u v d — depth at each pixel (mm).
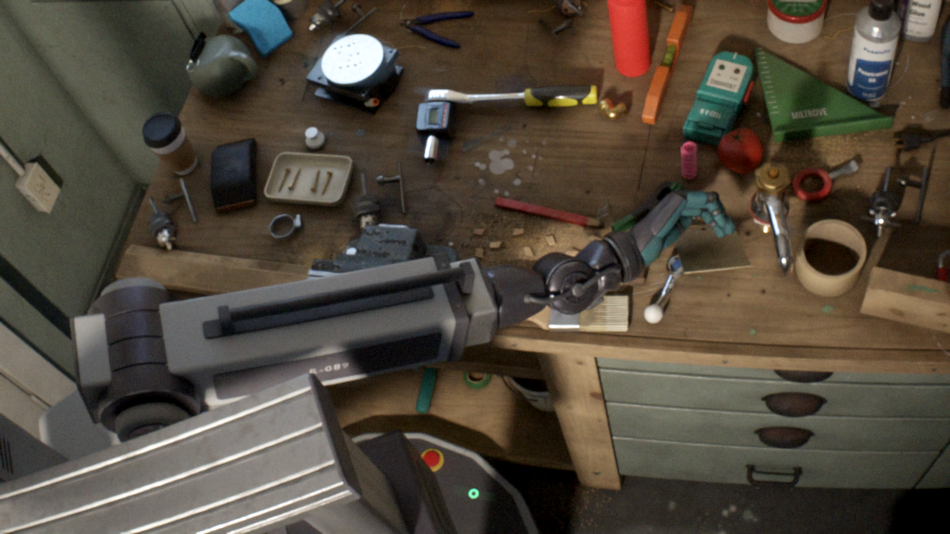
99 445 1108
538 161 1442
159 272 1439
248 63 1579
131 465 787
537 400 1836
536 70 1552
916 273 1192
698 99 1418
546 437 1911
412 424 1990
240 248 1457
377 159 1508
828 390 1347
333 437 773
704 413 1502
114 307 1010
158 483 774
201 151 1596
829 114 1364
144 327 996
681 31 1485
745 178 1346
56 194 2218
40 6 2033
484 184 1437
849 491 1828
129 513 757
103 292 1053
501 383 2008
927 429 1418
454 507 1767
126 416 943
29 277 2170
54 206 2265
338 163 1512
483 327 1099
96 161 2430
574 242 1344
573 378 1478
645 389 1461
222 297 1044
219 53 1586
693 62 1495
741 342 1198
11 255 2109
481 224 1395
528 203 1392
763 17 1520
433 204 1434
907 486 1674
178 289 1427
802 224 1280
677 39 1476
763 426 1508
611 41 1557
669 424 1571
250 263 1422
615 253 1153
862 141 1338
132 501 764
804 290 1219
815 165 1332
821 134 1354
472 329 1095
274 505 742
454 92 1513
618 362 1394
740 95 1401
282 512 751
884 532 1748
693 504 1900
